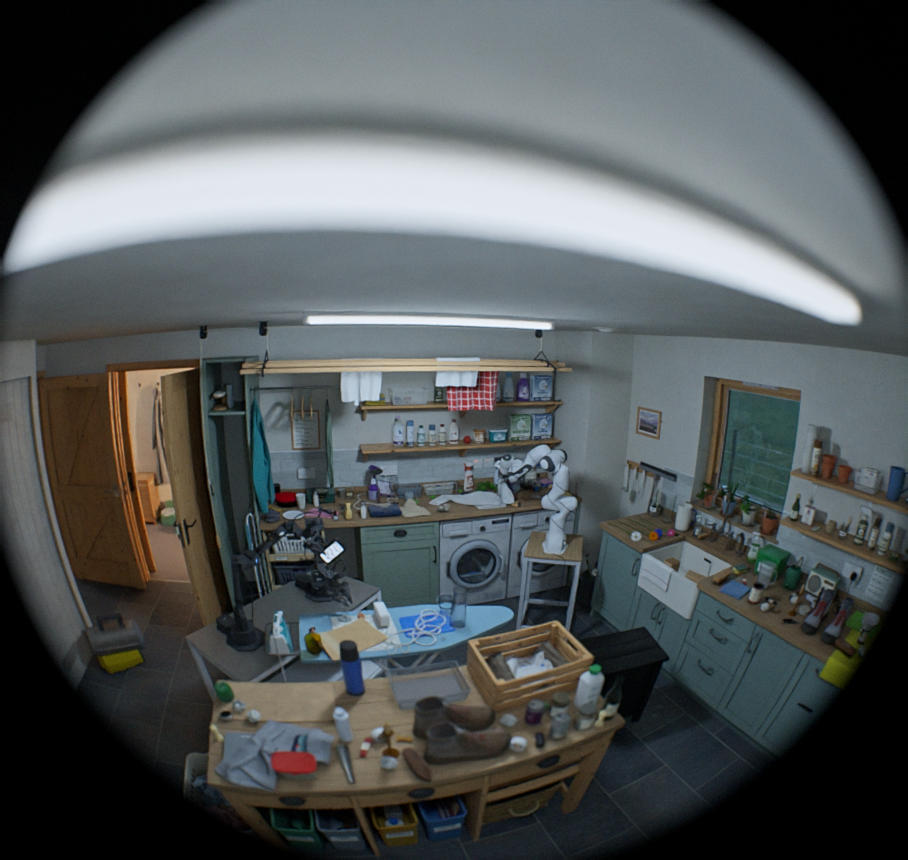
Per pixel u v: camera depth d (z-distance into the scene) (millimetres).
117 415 2978
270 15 97
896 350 1097
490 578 3526
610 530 3056
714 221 290
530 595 3730
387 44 134
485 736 1148
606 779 1555
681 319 1536
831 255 324
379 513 3199
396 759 1079
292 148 198
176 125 166
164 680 1990
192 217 215
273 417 3427
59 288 517
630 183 260
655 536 2791
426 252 625
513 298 1266
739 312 1039
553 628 1688
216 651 1557
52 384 2533
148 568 3353
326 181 208
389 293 1187
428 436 3705
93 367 2802
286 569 3048
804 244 324
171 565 3597
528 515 3587
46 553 1673
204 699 1957
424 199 233
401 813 1286
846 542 1506
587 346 3592
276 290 1017
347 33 121
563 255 605
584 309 1500
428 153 221
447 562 3407
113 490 2811
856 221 211
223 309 1447
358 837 1052
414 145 214
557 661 1542
